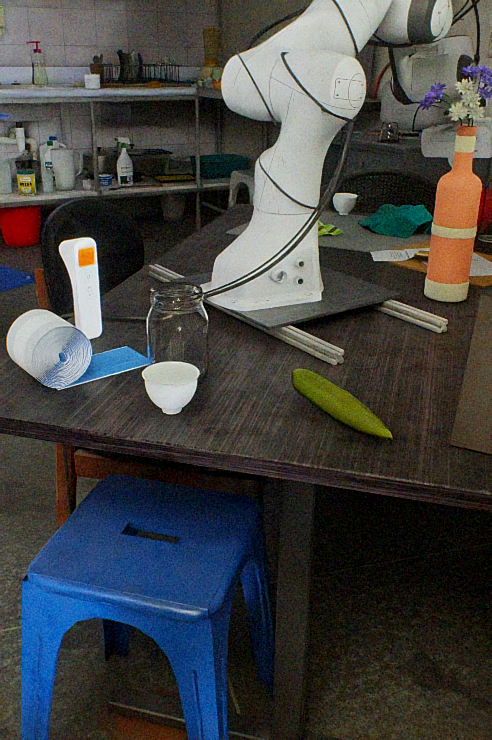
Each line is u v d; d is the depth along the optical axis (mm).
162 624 990
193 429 864
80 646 1498
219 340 1127
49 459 2169
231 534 1118
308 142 1135
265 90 1132
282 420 888
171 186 4563
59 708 1358
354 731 1322
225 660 1043
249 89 1151
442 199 1250
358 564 1750
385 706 1373
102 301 1289
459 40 1669
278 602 1130
